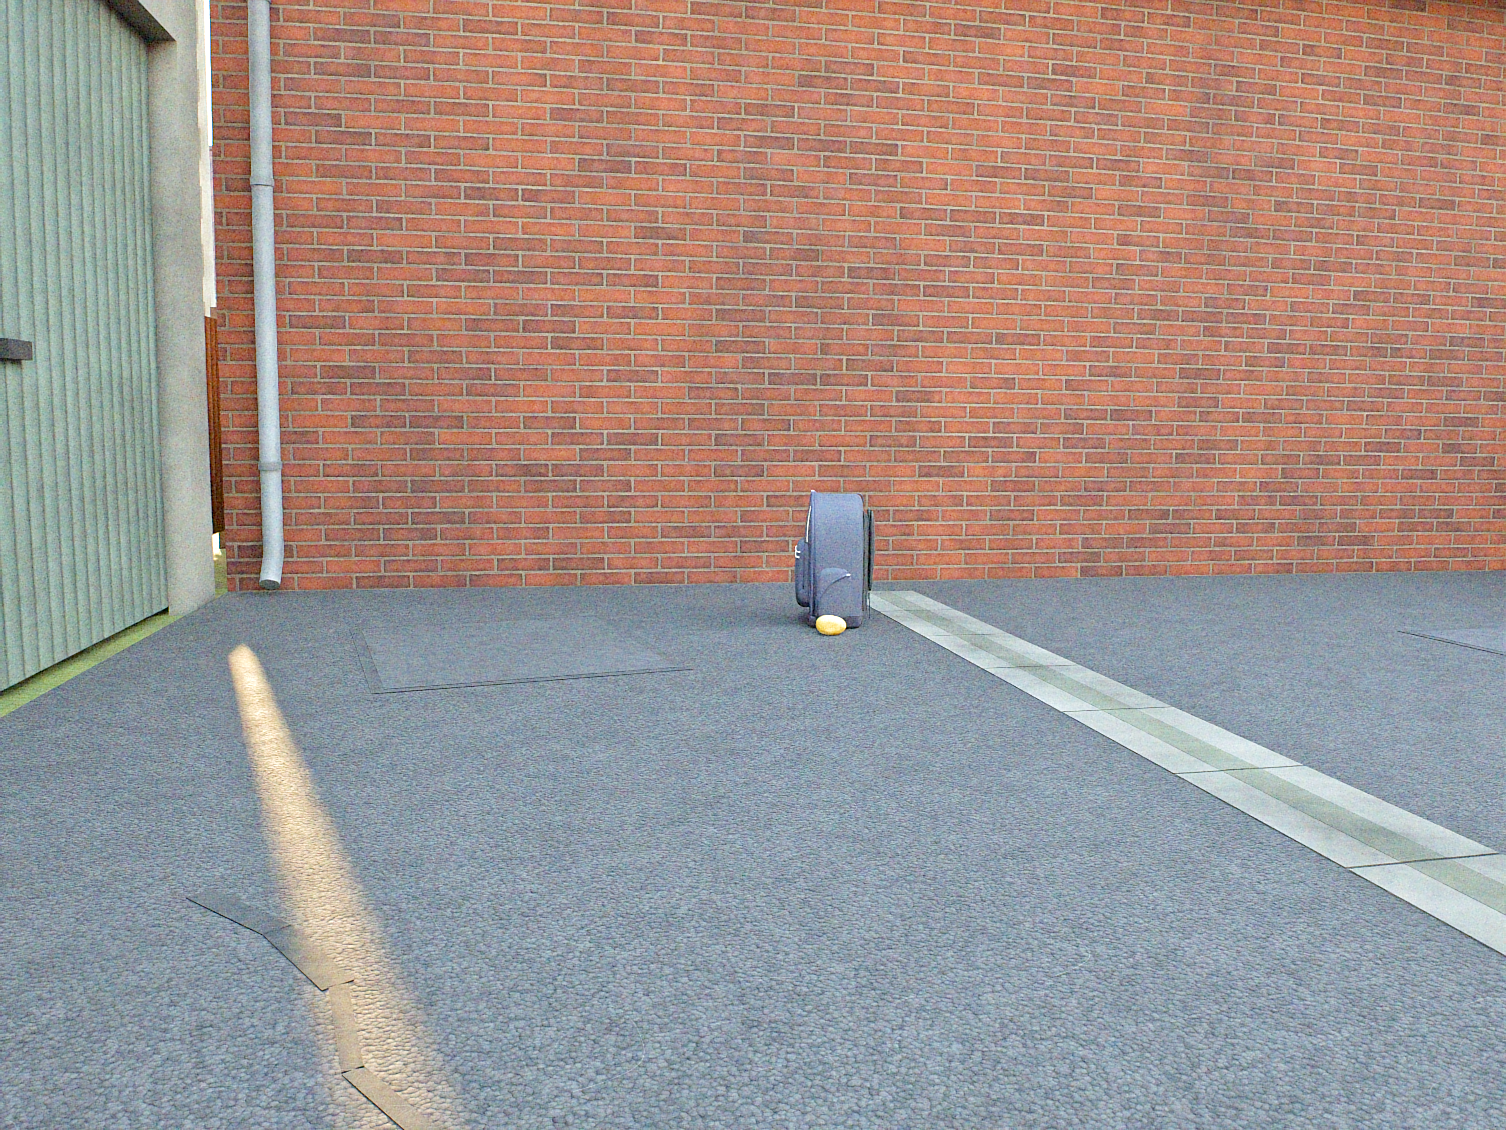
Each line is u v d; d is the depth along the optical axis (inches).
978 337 195.41
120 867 66.96
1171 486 205.71
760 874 67.76
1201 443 205.85
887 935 59.67
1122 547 205.27
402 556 181.49
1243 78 199.12
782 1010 51.81
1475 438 217.11
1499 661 132.19
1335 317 208.13
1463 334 213.88
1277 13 198.91
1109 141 195.74
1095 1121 43.35
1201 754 92.98
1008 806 80.35
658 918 61.49
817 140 186.17
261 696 109.88
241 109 169.10
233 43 167.77
